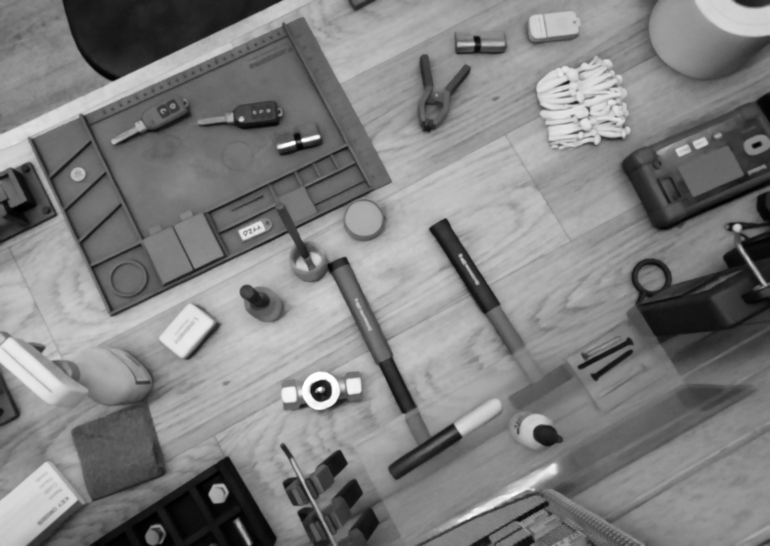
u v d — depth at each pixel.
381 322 0.794
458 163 0.830
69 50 1.724
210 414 0.773
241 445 0.767
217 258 0.786
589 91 0.832
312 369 0.783
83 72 1.714
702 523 0.311
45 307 0.791
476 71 0.852
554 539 0.330
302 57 0.840
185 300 0.795
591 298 0.804
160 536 0.718
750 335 0.602
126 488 0.752
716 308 0.532
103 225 0.806
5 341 0.562
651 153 0.791
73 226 0.805
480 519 0.409
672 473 0.387
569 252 0.813
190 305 0.764
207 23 1.177
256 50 0.848
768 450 0.351
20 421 0.768
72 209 0.809
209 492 0.734
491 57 0.855
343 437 0.771
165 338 0.757
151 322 0.790
